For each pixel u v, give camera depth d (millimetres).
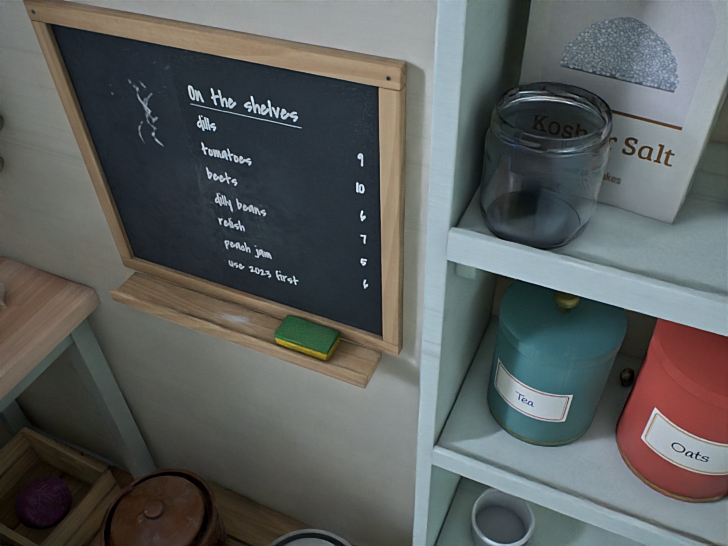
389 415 1119
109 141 937
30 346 1152
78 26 806
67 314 1208
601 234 504
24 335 1171
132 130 901
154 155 916
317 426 1248
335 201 827
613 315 640
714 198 534
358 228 841
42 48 858
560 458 701
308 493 1462
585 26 455
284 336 971
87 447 1894
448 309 582
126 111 881
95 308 1271
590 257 485
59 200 1115
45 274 1288
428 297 561
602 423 732
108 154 957
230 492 1617
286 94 750
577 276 471
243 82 765
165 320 1229
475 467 687
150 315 1240
